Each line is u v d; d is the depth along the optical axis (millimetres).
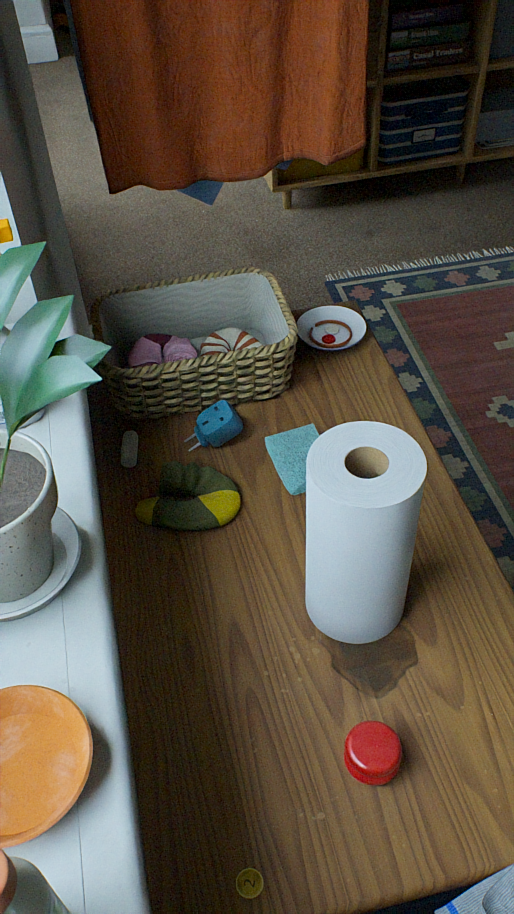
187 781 783
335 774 782
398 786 772
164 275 2734
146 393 1086
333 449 764
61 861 556
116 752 609
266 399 1158
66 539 737
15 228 904
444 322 2487
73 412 872
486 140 2994
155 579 949
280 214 2980
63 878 549
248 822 754
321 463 753
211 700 840
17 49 1498
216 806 765
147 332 1227
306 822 752
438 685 842
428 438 1092
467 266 2690
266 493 1035
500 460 2080
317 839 741
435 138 2916
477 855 726
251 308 1239
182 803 769
